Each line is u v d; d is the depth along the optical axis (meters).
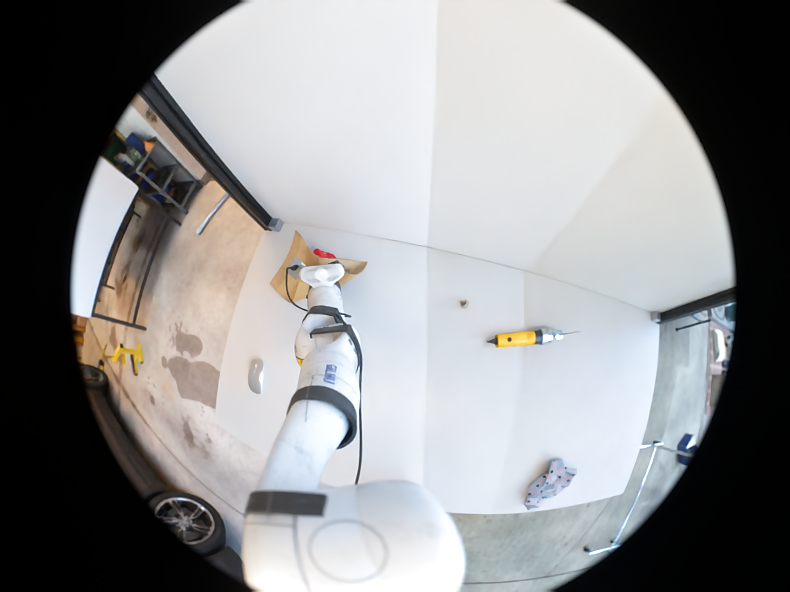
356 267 0.709
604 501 0.918
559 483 0.482
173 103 0.221
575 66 0.134
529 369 0.633
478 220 0.540
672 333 1.241
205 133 0.348
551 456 0.547
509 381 0.629
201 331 1.488
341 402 0.195
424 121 0.314
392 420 0.619
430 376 0.647
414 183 0.474
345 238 0.770
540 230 0.495
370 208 0.608
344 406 0.193
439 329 0.680
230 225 1.729
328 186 0.544
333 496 0.085
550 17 0.091
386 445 0.599
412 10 0.130
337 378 0.225
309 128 0.360
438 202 0.517
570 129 0.230
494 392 0.624
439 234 0.654
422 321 0.689
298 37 0.166
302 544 0.052
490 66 0.189
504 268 0.717
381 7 0.128
